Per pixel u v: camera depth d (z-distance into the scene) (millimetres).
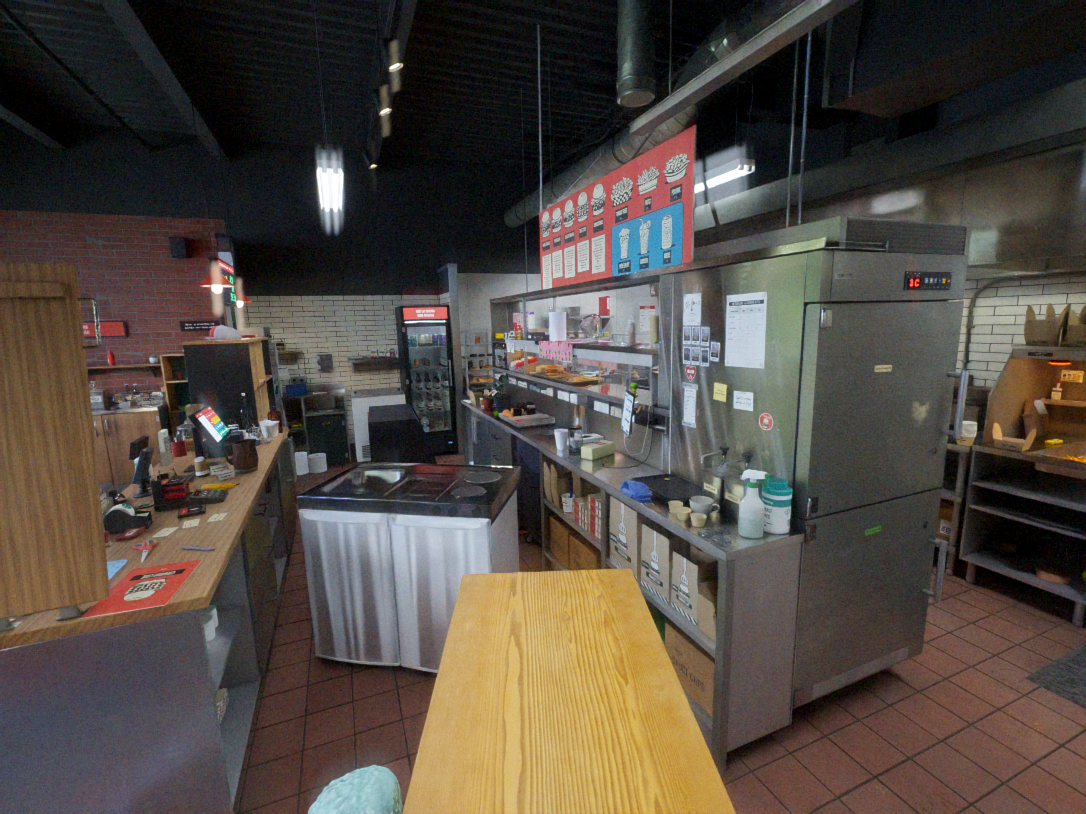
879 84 1971
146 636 1451
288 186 5896
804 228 1788
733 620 1743
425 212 6528
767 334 1890
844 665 2034
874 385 1844
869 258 1739
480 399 4725
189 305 5703
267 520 2739
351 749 2001
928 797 1735
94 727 1435
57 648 1373
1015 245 2508
